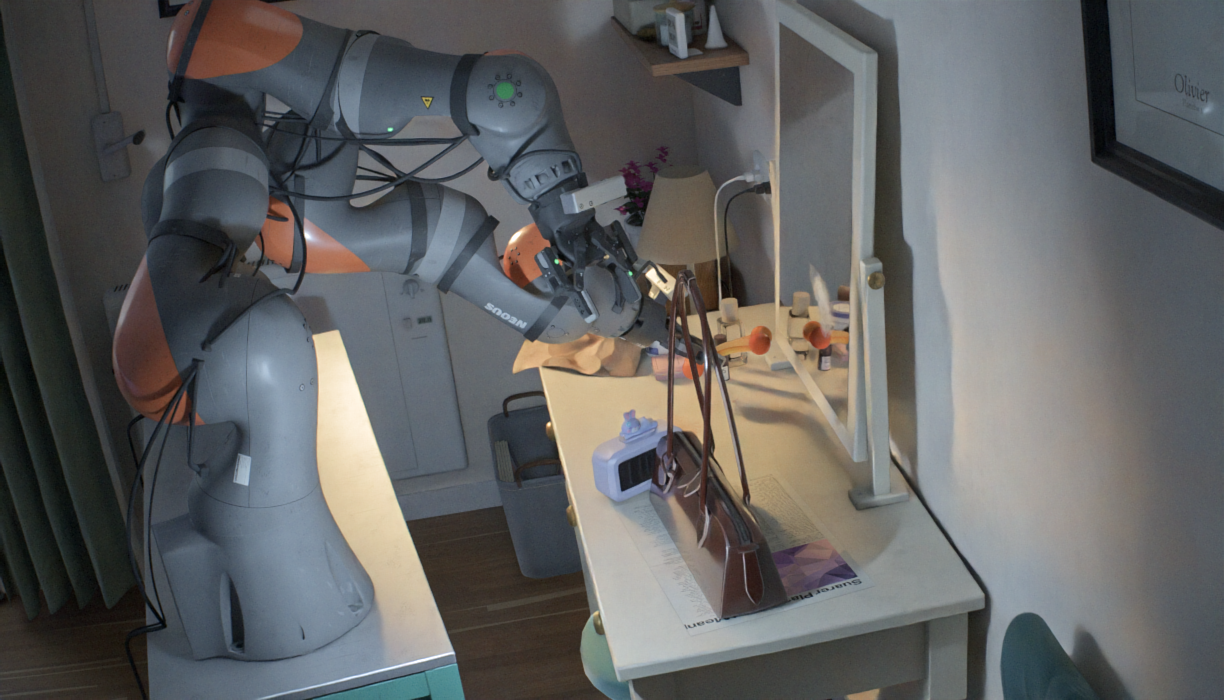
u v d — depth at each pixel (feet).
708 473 5.855
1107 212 4.039
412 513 11.374
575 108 10.446
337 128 5.764
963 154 5.150
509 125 5.644
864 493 6.290
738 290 10.035
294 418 5.211
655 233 8.865
